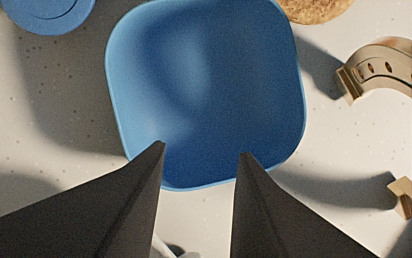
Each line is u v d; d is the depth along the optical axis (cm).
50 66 31.0
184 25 30.8
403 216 33.5
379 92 33.7
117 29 26.9
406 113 34.1
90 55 31.2
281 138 30.5
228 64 31.7
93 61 31.2
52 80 31.1
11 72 30.7
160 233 33.0
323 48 32.9
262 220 10.0
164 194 32.7
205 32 31.2
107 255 7.9
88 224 8.5
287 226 9.5
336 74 32.0
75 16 27.1
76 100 31.4
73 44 31.0
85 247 7.7
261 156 30.5
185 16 30.4
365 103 33.6
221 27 31.3
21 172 31.5
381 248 35.0
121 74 30.0
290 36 27.9
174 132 31.8
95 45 31.2
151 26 30.3
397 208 33.8
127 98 30.3
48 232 8.0
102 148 31.9
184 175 30.2
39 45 30.8
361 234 34.7
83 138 31.7
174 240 33.2
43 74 31.0
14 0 26.7
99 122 31.7
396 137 34.2
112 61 28.5
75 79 31.2
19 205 31.7
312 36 32.7
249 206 11.6
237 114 32.1
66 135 31.6
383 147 34.1
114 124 31.8
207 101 31.8
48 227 8.2
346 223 34.5
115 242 8.4
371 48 26.8
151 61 31.1
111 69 28.0
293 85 29.2
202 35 31.2
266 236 9.5
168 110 31.6
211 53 31.5
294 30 32.5
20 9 26.8
